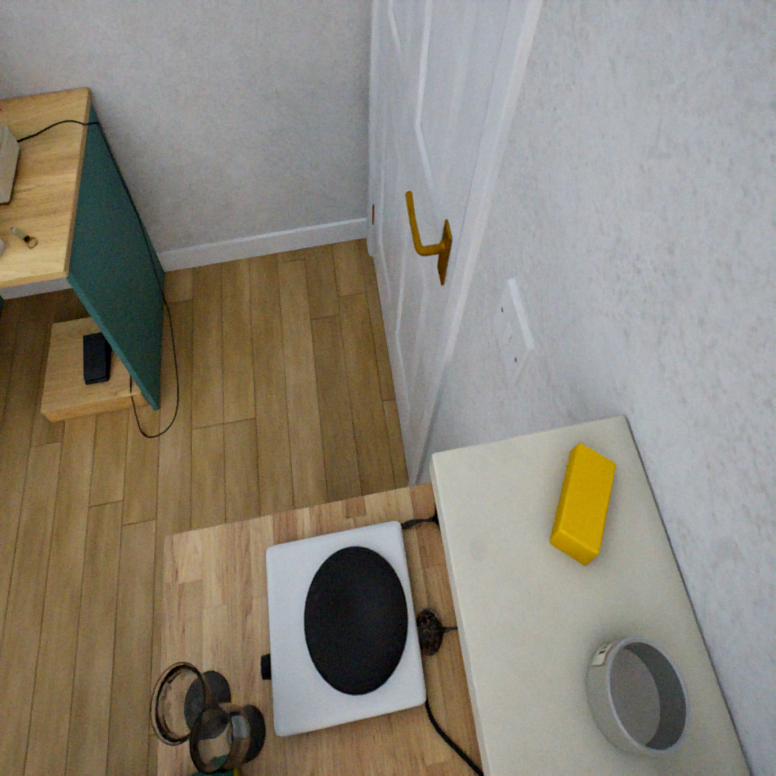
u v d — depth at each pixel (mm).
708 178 330
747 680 341
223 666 802
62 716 1558
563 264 534
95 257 1518
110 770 1501
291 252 2245
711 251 334
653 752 317
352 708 723
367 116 1829
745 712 345
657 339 397
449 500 419
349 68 1681
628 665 366
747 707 343
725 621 355
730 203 315
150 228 2038
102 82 1573
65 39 1464
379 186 1809
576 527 387
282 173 1951
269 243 2192
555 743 351
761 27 282
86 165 1520
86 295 1432
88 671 1605
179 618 830
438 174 1013
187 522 1786
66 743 1530
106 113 1650
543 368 609
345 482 1836
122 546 1756
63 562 1737
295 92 1712
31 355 2058
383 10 1393
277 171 1940
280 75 1658
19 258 1312
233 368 2023
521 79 585
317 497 1816
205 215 2038
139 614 1670
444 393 1134
